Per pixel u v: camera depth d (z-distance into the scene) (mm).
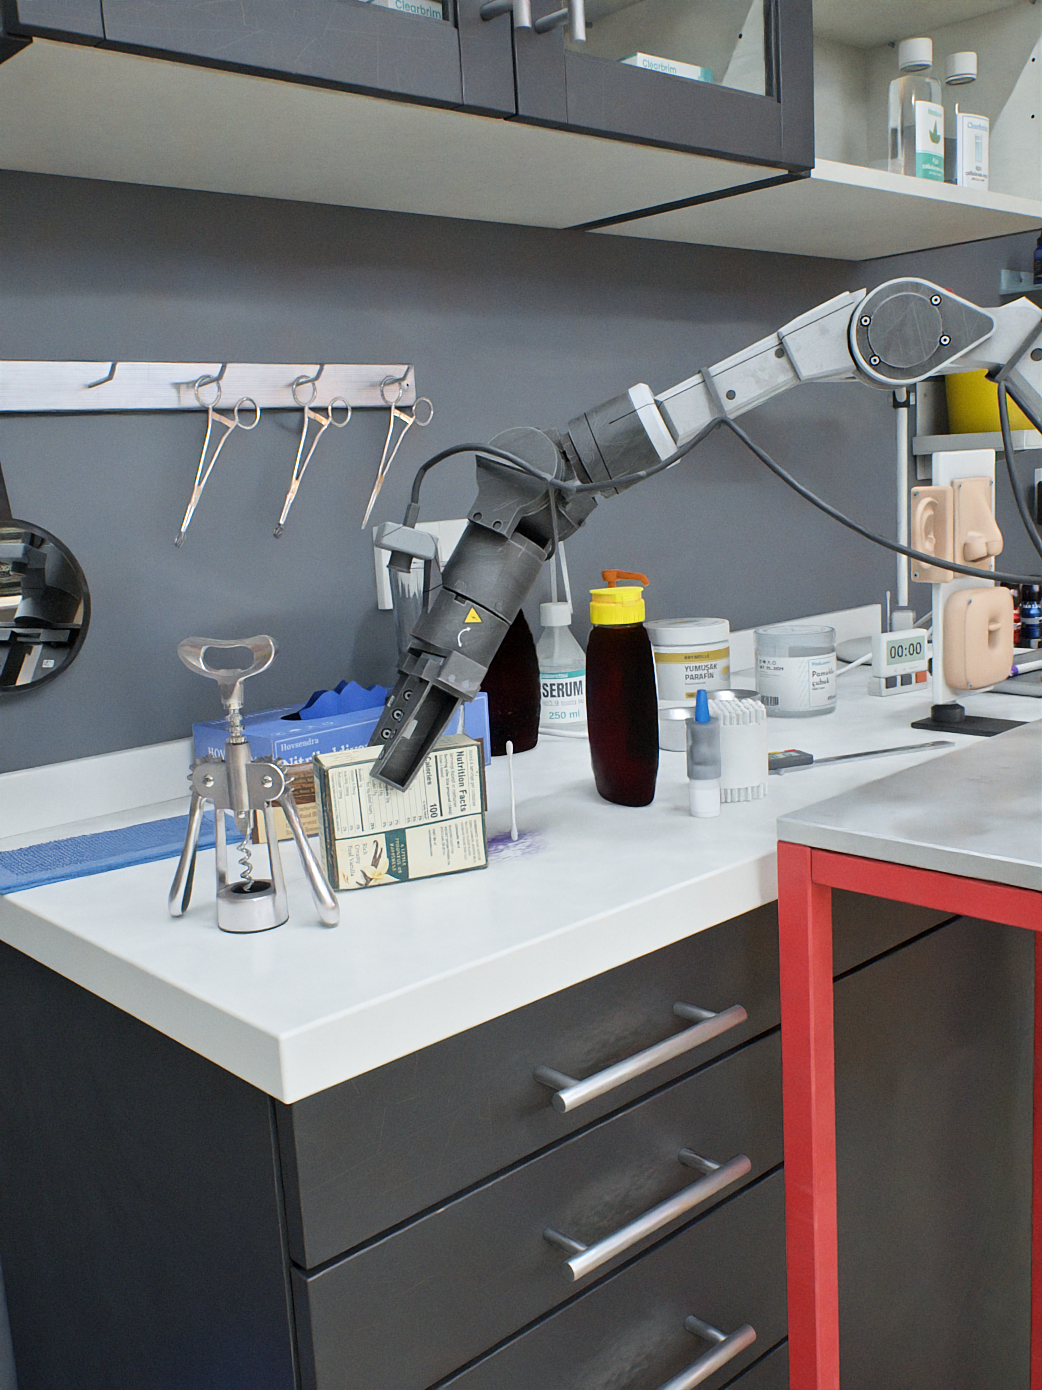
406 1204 748
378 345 1284
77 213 1074
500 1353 810
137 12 766
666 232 1486
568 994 822
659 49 1294
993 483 1263
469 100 933
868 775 1109
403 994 706
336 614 1279
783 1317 1016
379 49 879
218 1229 771
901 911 1079
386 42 882
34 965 924
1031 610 2057
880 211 1431
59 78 813
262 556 1218
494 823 1025
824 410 1781
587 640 1515
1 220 1034
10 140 948
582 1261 790
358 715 1139
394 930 797
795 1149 911
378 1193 733
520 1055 799
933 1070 1137
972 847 788
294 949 774
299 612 1251
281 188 1152
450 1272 776
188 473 1161
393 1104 735
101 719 1127
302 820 1004
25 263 1050
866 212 1432
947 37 1655
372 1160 728
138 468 1129
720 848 926
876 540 774
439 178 1148
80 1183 925
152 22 772
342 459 1268
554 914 809
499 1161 795
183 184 1116
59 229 1065
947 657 1226
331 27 853
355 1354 733
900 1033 1095
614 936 815
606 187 1225
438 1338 774
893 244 1669
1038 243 2036
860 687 1520
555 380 1445
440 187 1185
